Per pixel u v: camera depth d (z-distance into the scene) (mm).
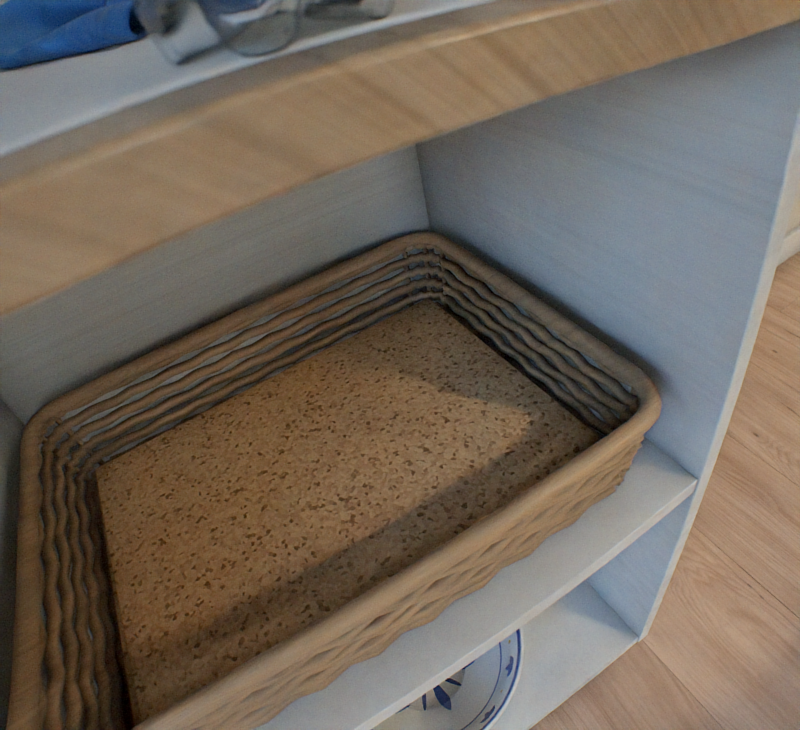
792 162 239
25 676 275
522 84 131
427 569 296
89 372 509
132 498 452
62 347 483
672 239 328
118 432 499
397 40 114
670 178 307
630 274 377
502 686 556
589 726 624
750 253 281
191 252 507
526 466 418
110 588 405
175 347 498
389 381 515
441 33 115
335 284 612
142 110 106
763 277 283
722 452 895
